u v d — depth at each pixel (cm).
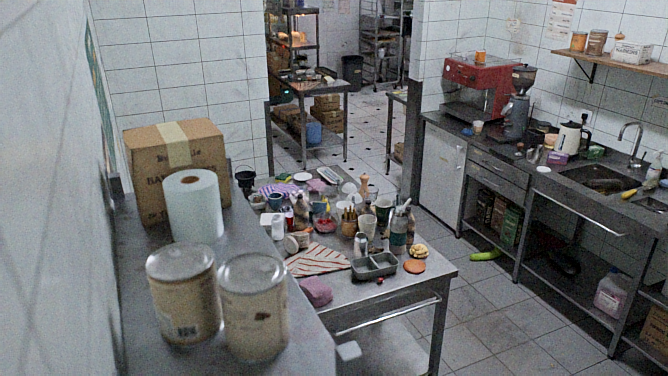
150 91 310.7
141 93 308.9
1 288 25.8
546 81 354.7
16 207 32.1
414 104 406.1
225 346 74.7
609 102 311.7
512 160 315.9
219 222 102.3
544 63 353.2
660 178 289.1
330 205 265.5
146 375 69.7
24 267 31.0
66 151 60.7
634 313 285.2
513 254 341.3
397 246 219.7
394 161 485.4
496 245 352.9
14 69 40.4
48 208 42.3
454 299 326.5
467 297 328.3
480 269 357.0
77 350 42.0
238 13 313.2
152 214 107.0
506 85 368.1
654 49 279.3
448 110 393.6
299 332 77.3
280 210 255.4
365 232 224.7
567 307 318.4
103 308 64.3
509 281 343.8
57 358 34.5
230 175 129.9
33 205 37.0
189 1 298.1
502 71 360.6
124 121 311.7
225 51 319.9
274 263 72.1
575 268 310.5
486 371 270.6
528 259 368.1
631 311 261.8
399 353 249.0
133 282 89.3
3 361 23.8
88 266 58.8
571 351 283.6
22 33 47.5
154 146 101.3
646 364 274.3
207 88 325.1
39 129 45.9
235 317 68.1
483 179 340.6
